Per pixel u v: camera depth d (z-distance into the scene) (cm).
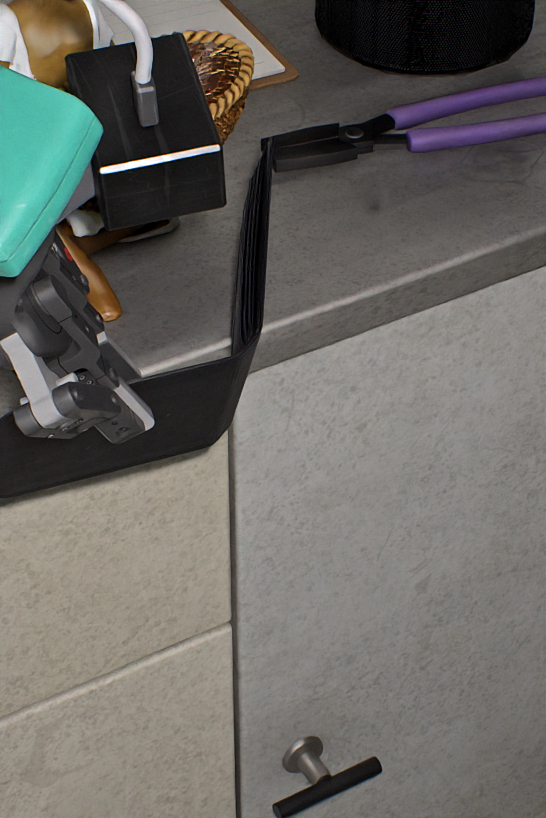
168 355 100.0
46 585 108.5
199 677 121.3
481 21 120.1
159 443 85.5
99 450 83.8
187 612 116.7
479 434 121.8
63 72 103.6
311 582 121.6
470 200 111.6
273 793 133.9
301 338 103.8
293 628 123.5
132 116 66.3
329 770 136.0
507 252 108.7
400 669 133.1
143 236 108.3
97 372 74.8
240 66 106.3
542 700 146.2
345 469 116.6
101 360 75.4
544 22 128.5
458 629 134.0
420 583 128.1
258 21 128.5
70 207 68.5
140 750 122.5
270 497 114.4
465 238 108.5
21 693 112.9
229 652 121.4
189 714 123.1
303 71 123.3
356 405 113.6
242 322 84.8
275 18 128.9
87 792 122.2
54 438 80.8
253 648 122.5
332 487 117.0
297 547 118.7
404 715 136.9
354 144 114.3
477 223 109.7
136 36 63.1
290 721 129.7
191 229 109.2
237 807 133.9
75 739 118.3
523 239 108.8
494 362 118.2
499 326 116.3
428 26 119.5
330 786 129.9
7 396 97.4
